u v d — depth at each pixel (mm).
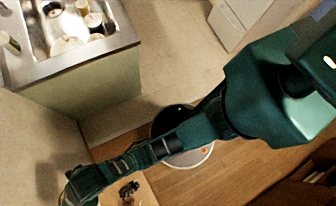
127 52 885
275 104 264
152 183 1448
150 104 1634
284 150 1736
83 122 1486
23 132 657
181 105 1419
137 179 759
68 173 465
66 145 1027
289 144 280
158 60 1771
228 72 332
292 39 309
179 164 1291
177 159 1298
